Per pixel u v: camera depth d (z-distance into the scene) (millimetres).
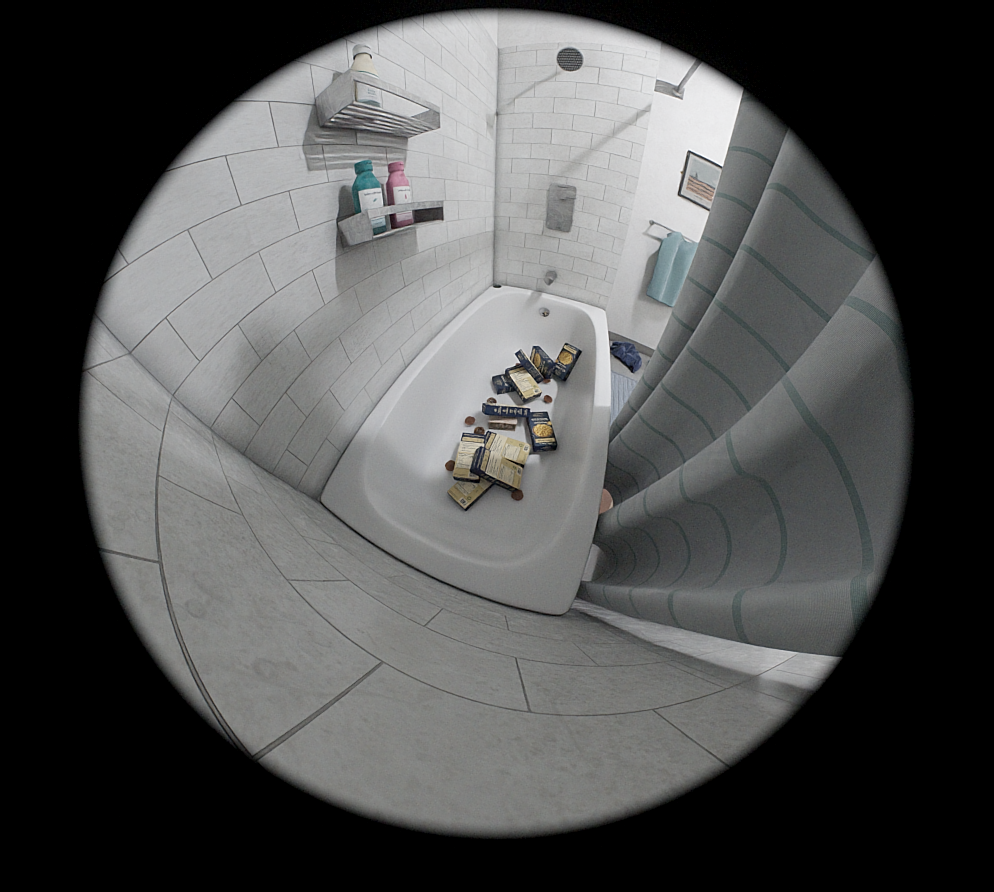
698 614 102
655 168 449
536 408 1162
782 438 85
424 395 852
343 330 445
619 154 344
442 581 405
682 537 301
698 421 339
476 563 437
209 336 116
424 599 237
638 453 525
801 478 75
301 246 213
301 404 386
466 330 1024
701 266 229
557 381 1276
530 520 805
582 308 1126
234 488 120
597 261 921
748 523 154
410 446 829
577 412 919
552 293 1209
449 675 77
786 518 88
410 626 136
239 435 223
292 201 128
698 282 257
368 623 104
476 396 1194
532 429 1014
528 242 972
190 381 100
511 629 220
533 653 146
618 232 722
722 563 173
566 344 1195
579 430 785
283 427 343
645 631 231
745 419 144
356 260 370
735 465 150
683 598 136
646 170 494
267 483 243
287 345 298
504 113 286
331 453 526
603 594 335
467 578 411
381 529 461
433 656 97
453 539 638
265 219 107
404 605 182
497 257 1113
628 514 391
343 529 389
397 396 705
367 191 217
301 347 338
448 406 1059
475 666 99
